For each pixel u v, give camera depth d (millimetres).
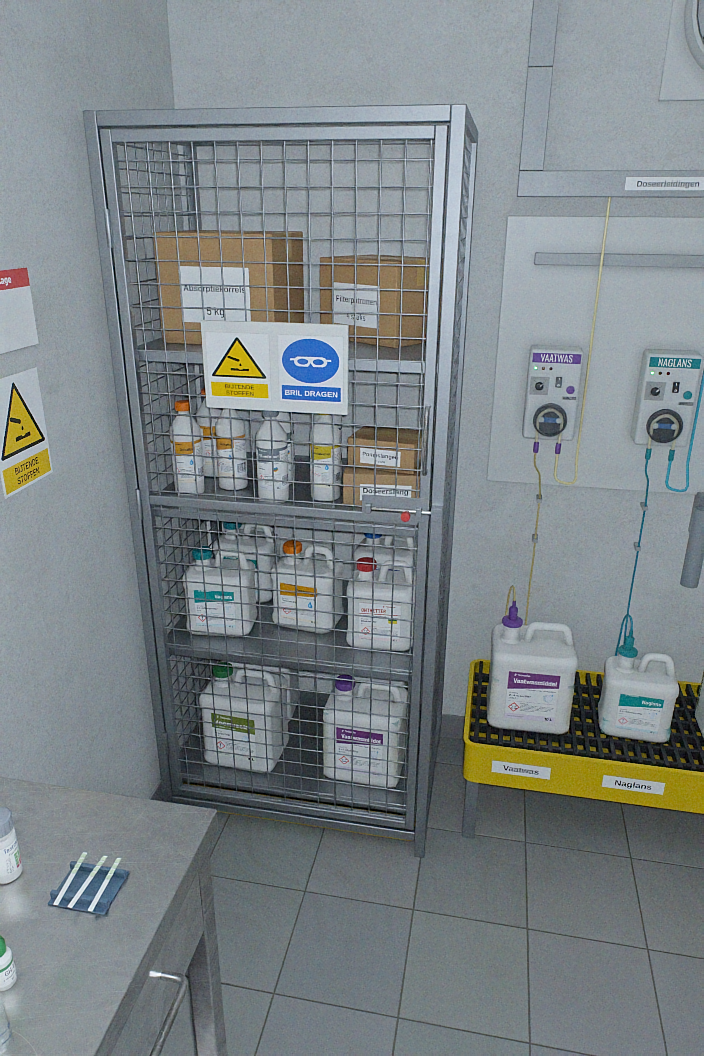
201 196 2147
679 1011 1775
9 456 1474
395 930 1969
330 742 2231
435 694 2384
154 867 1033
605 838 2262
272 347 1694
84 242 1687
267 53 1978
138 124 1571
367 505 1778
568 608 2414
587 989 1823
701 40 1718
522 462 2237
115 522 1930
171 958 1032
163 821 1111
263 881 2110
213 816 1122
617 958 1899
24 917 960
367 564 2054
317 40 1944
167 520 2243
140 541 1960
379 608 2049
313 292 2189
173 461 1998
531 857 2194
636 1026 1741
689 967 1878
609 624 2408
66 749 1784
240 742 2277
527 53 1868
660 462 2160
